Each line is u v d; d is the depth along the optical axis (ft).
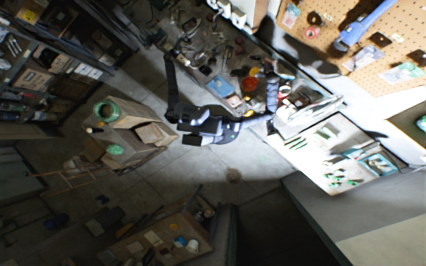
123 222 8.660
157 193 7.887
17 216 8.801
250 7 2.359
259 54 3.489
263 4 2.356
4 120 7.466
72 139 8.996
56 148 9.407
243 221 6.883
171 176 7.578
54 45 5.841
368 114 2.835
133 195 8.288
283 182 5.832
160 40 4.004
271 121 3.512
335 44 1.932
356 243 2.448
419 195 2.591
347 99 2.915
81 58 6.697
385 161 3.233
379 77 2.024
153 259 4.857
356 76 2.270
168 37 3.990
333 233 2.820
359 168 3.393
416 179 2.892
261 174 6.474
